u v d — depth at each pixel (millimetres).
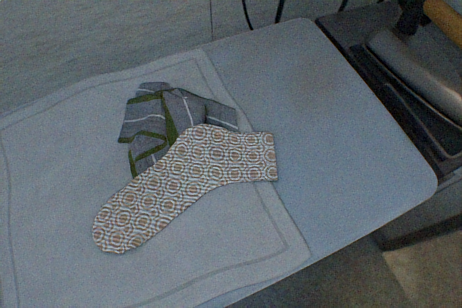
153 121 373
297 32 499
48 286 297
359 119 413
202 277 309
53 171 364
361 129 405
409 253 1178
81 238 325
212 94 428
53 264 309
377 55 456
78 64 557
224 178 360
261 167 368
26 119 402
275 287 1114
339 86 442
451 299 1082
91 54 552
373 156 385
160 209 339
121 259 315
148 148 366
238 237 331
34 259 311
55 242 321
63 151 379
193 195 349
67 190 353
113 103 418
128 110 404
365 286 1116
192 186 353
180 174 359
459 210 727
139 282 305
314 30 503
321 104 424
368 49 470
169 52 638
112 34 536
